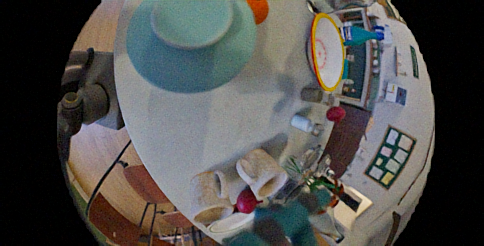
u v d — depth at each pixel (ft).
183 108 0.479
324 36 0.647
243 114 0.645
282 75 0.661
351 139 4.333
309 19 0.562
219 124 0.600
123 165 1.071
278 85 0.678
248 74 0.561
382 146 3.161
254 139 0.764
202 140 0.589
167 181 0.572
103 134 1.478
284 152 1.017
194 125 0.536
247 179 0.544
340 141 4.999
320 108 1.052
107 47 0.840
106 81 0.511
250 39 0.232
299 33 0.584
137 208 2.654
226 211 0.585
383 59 2.226
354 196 6.470
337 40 0.630
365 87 3.114
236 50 0.228
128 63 0.270
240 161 0.667
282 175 0.693
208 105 0.532
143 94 0.362
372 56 2.339
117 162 0.996
